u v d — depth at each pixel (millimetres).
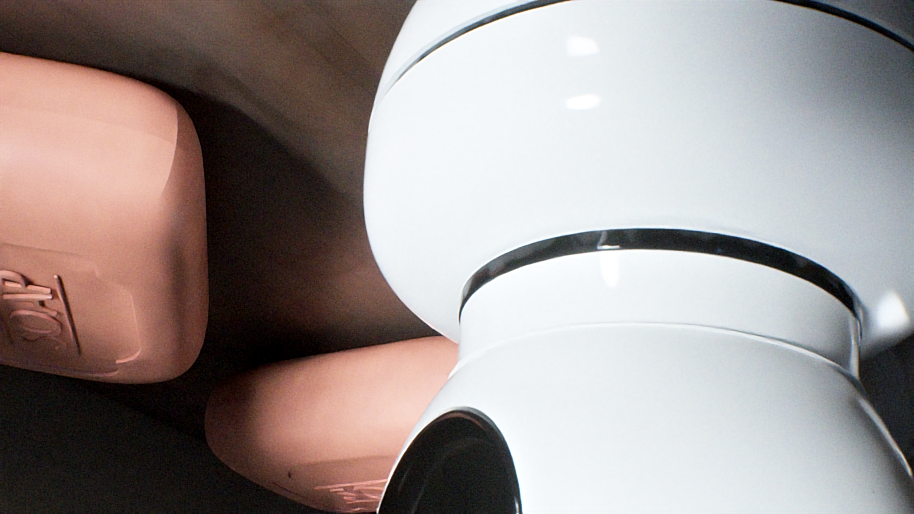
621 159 134
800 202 135
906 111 133
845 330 146
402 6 178
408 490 154
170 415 394
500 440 135
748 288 139
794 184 133
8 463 369
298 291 284
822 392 133
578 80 134
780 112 129
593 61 133
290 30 188
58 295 221
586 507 125
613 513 124
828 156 131
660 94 131
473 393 143
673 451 125
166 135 194
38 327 238
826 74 130
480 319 156
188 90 208
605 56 133
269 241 261
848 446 129
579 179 138
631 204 139
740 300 138
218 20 188
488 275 155
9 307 230
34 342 244
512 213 146
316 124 213
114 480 402
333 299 285
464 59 144
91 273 211
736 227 139
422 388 279
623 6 133
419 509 154
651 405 129
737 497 123
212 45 194
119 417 406
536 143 138
